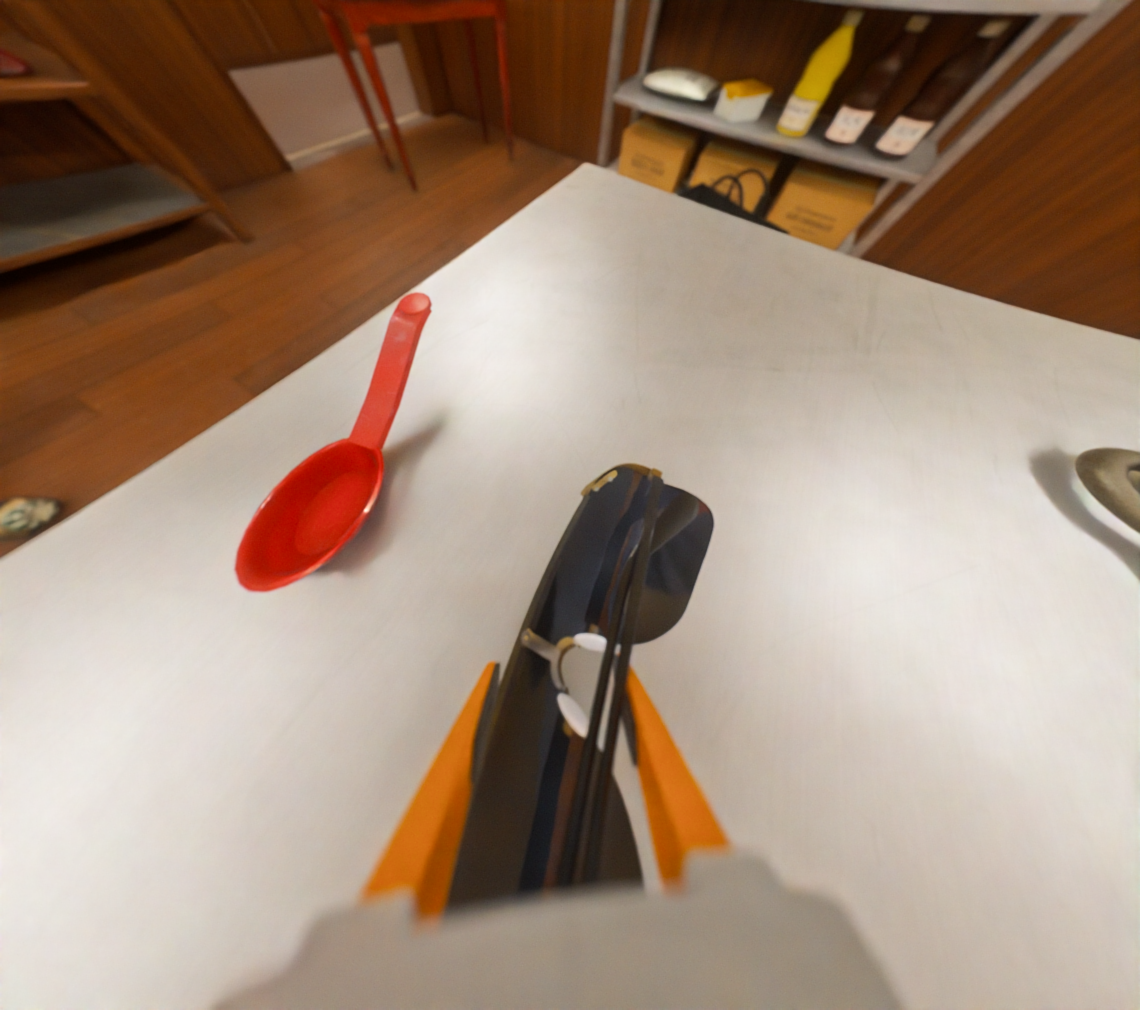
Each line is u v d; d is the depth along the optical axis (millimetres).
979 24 1175
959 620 162
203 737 129
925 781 135
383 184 1844
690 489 184
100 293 1281
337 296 1347
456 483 177
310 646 141
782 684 143
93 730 131
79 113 1338
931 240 1545
